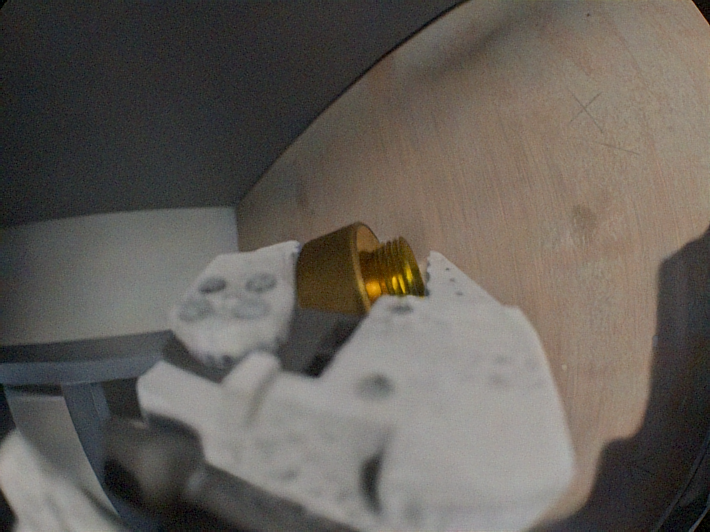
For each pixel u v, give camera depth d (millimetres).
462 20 174
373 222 291
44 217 364
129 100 215
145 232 537
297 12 176
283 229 453
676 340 83
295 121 359
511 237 181
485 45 166
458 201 213
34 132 160
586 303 140
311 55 237
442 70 203
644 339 105
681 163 72
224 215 648
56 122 175
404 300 56
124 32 126
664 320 93
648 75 72
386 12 187
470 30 171
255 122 341
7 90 69
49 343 312
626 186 111
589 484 116
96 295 455
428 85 217
